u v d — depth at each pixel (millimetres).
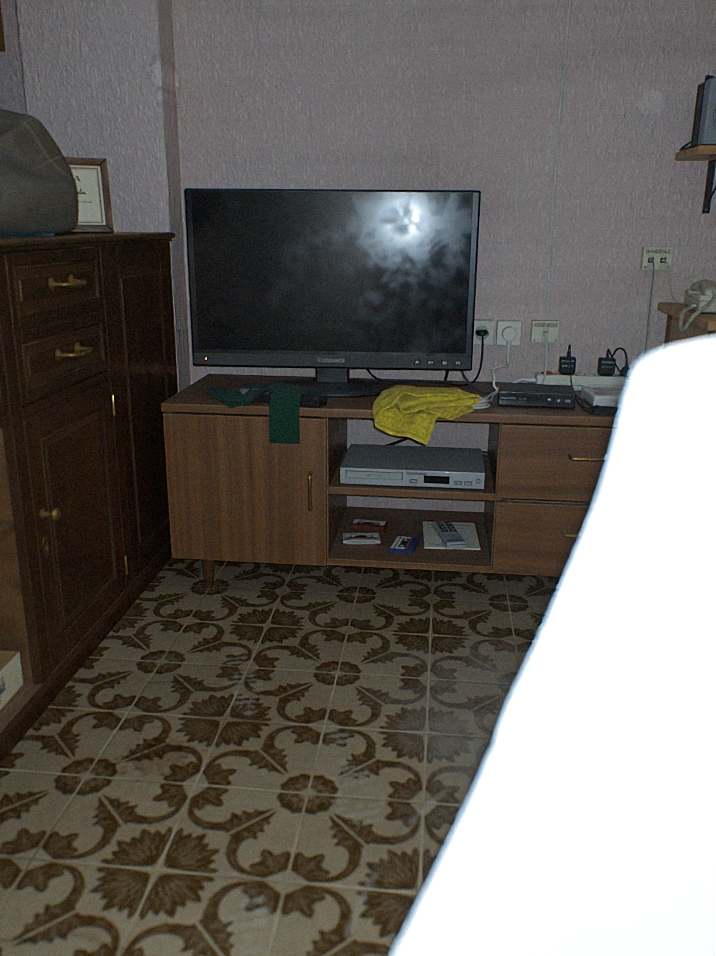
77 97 2127
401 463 2089
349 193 2013
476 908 604
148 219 2199
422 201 2010
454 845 634
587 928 613
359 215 2027
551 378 2205
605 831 689
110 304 1827
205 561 2178
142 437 2062
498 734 668
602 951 596
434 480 2034
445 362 2120
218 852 1284
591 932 611
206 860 1267
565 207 2191
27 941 1122
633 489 681
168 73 2146
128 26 2065
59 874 1238
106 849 1288
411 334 2106
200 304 2112
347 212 2027
